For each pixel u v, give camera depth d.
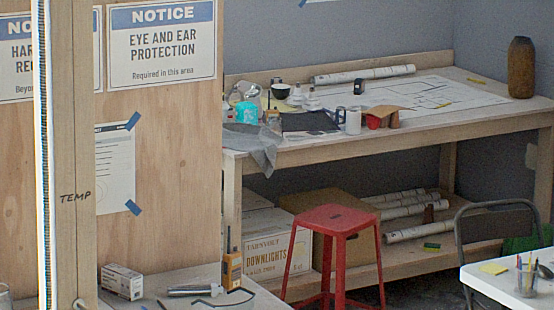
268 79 6.739
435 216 7.003
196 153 4.142
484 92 6.766
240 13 6.610
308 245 6.184
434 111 6.399
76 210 2.357
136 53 3.948
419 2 7.147
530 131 6.874
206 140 4.148
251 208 6.377
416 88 6.812
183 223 4.183
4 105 3.784
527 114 6.515
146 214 4.107
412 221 6.923
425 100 6.590
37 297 3.982
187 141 4.115
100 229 4.040
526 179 6.948
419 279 6.814
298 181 7.046
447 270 6.938
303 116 6.261
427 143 6.245
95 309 2.427
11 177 3.850
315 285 6.150
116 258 4.093
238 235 5.840
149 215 4.114
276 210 6.347
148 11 3.933
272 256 6.084
